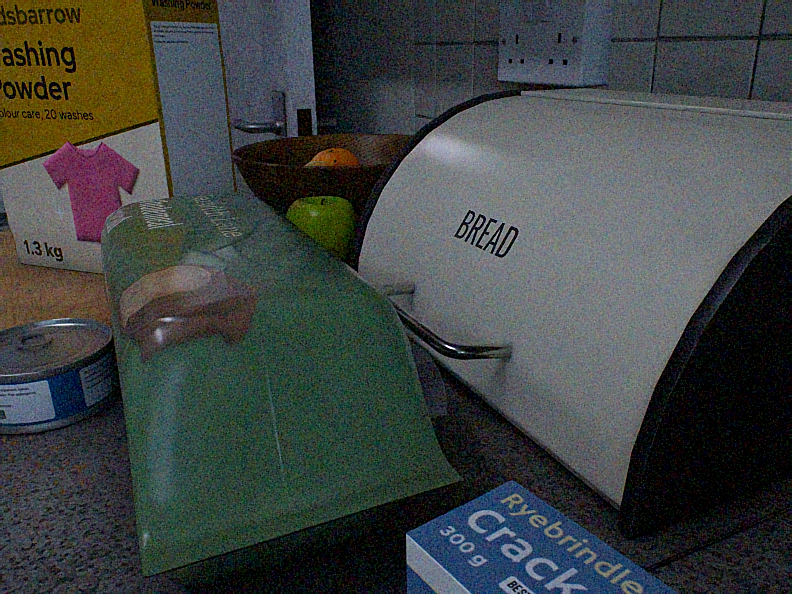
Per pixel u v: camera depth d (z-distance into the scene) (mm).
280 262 289
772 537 299
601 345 319
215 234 333
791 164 306
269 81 1088
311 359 249
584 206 367
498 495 218
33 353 409
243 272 277
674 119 404
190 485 231
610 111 454
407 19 1008
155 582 279
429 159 522
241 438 238
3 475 351
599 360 318
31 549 299
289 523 232
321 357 250
